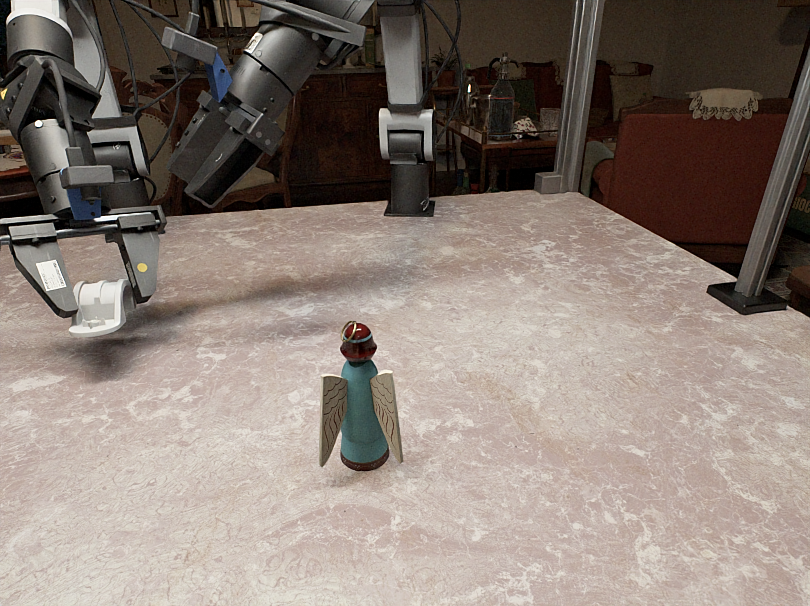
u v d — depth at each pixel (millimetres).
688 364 512
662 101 2115
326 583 315
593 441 419
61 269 481
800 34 3526
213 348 553
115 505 370
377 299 648
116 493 379
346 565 325
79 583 317
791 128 536
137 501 372
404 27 757
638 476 386
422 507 364
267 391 485
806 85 517
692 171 2212
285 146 2742
